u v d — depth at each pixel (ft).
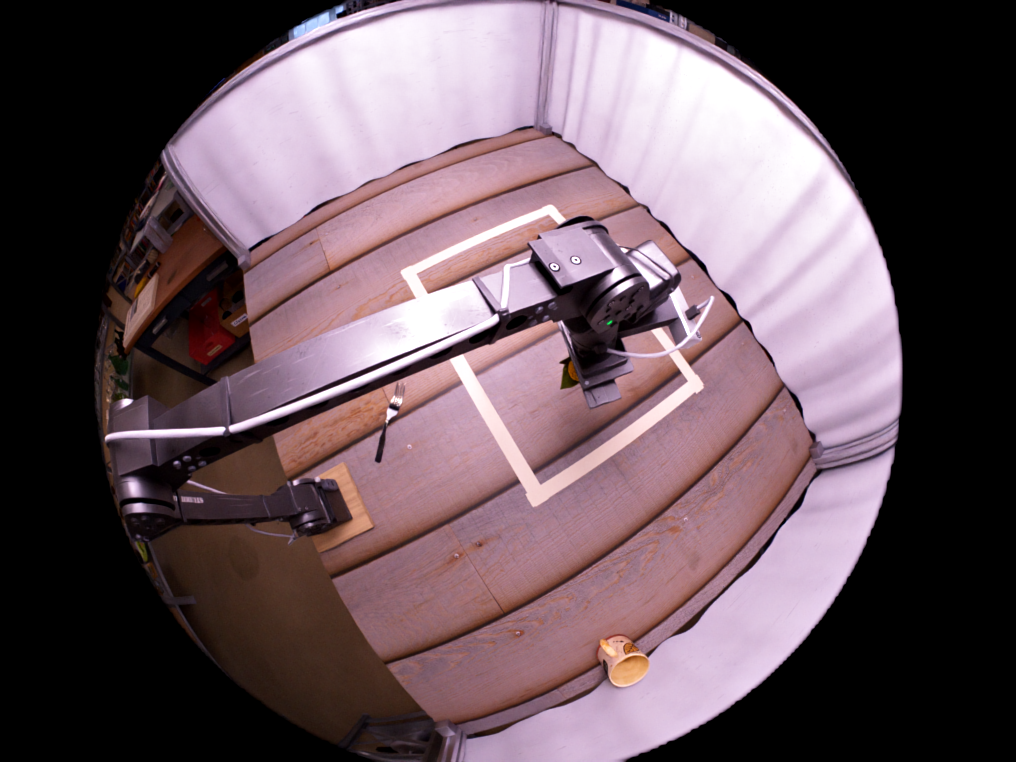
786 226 1.622
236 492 4.615
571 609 1.785
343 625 3.929
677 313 1.078
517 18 1.870
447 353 0.641
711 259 2.594
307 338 2.459
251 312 2.571
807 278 1.676
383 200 2.994
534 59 2.516
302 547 4.365
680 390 2.285
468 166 3.158
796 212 1.457
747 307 2.400
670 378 2.320
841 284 1.340
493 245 2.740
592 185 3.050
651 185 2.703
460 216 2.872
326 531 1.898
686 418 2.212
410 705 3.397
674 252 2.747
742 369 2.341
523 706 1.499
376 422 2.225
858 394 1.446
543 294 0.650
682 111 1.810
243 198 2.301
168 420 0.402
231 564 4.113
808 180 1.165
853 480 1.348
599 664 1.617
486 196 2.969
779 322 2.106
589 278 0.647
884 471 0.860
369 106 2.279
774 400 2.241
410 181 3.089
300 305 2.573
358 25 1.335
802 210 1.399
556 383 2.314
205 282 3.323
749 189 1.779
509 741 1.211
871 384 1.268
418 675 1.597
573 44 2.114
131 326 2.629
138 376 5.427
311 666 3.534
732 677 0.819
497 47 2.199
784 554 1.568
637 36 1.469
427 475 2.104
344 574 1.854
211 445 0.435
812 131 0.709
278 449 2.146
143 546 2.939
